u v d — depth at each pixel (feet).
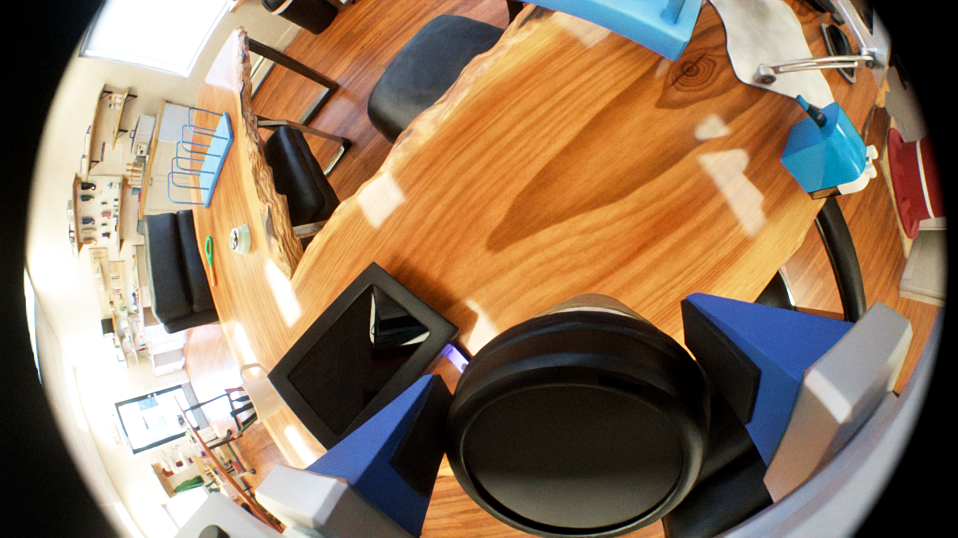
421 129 1.118
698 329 0.166
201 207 2.013
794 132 0.573
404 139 1.146
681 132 0.795
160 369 8.102
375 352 0.906
